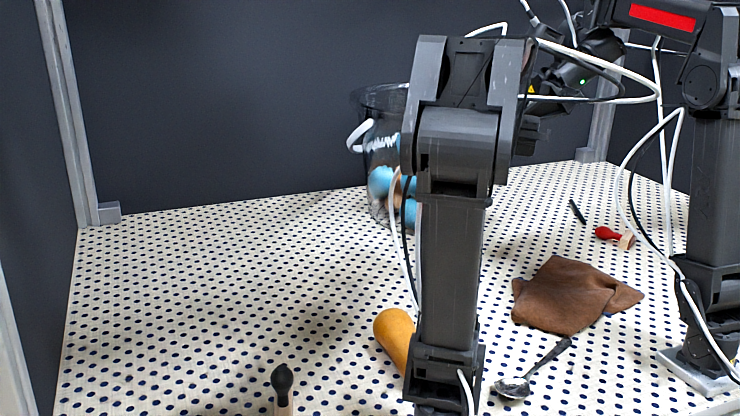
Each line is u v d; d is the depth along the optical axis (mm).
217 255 1084
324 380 768
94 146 1169
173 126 1212
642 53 1487
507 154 437
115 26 1106
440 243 508
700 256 754
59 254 906
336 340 849
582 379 781
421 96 462
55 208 928
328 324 886
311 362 802
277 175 1338
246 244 1128
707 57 697
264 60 1232
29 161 770
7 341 388
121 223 1205
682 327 899
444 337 581
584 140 1645
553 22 1465
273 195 1352
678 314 932
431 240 508
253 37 1206
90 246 1108
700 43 705
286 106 1286
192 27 1156
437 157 450
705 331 727
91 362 794
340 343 843
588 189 1442
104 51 1114
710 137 723
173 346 829
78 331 858
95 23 1092
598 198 1388
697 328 735
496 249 1130
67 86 1077
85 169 1141
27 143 774
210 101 1221
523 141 864
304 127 1319
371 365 798
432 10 1332
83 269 1027
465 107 482
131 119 1176
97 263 1047
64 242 972
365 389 754
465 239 498
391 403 731
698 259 758
